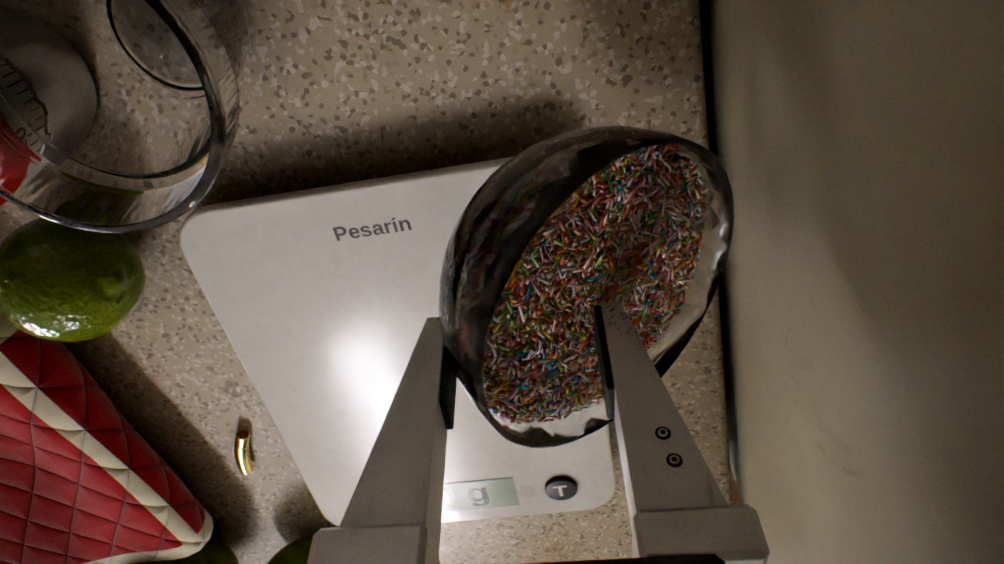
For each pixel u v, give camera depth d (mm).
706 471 150
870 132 132
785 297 218
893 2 114
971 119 98
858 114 136
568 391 212
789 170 189
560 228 172
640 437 159
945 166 107
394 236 278
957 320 112
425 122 268
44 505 366
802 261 192
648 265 207
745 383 318
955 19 97
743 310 291
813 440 216
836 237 161
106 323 275
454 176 261
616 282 199
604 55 251
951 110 102
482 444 349
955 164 104
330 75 258
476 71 256
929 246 117
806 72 162
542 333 191
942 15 100
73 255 261
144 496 352
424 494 154
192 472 396
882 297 141
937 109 106
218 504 413
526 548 431
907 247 125
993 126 93
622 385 172
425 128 269
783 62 177
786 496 272
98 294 266
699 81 256
